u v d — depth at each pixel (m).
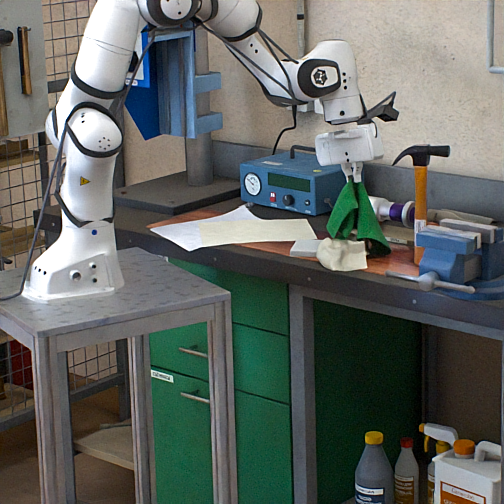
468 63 3.676
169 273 3.285
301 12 3.957
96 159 3.030
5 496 4.260
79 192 3.102
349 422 3.711
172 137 4.415
